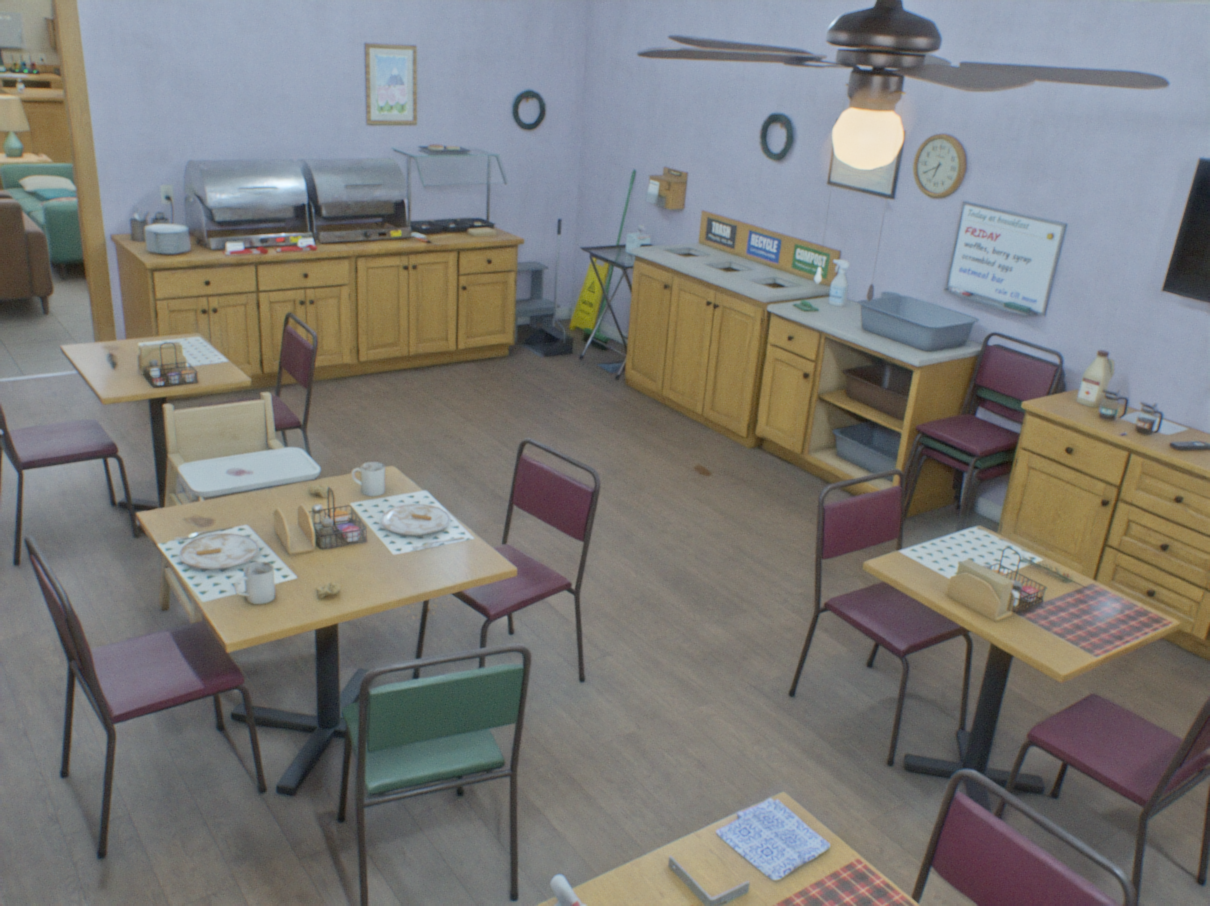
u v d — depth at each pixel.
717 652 4.549
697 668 4.430
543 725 4.019
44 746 3.740
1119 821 3.774
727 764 3.890
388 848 3.407
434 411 6.845
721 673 4.409
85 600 4.583
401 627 4.554
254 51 6.903
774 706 4.229
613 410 7.089
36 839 3.355
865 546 4.156
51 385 6.776
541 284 8.475
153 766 3.681
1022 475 5.250
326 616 3.186
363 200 7.046
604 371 7.802
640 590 4.975
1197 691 4.551
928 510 5.990
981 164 5.652
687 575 5.135
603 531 5.491
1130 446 4.782
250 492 3.896
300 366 5.334
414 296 7.282
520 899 3.255
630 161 7.994
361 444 6.285
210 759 3.730
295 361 5.393
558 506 4.105
